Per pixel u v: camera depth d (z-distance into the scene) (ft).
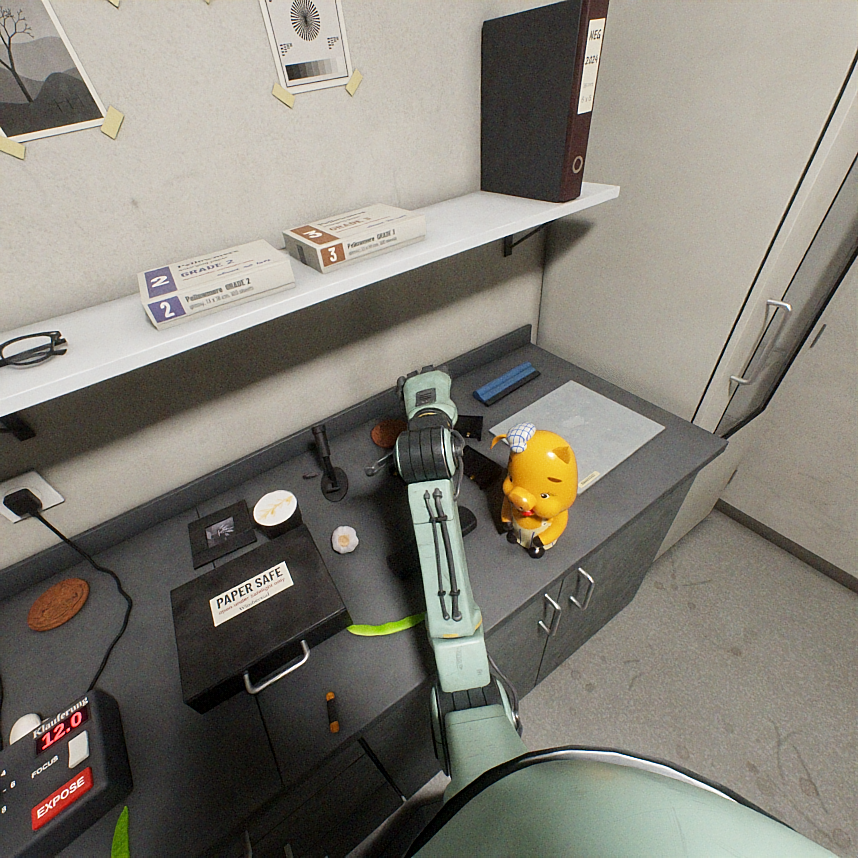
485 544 2.536
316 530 2.761
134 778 1.850
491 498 2.794
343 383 3.281
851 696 3.971
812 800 3.483
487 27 2.436
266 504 2.608
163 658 2.233
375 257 2.187
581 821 0.274
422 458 1.683
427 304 3.332
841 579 4.713
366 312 3.065
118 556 2.783
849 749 3.693
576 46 2.093
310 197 2.454
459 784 0.925
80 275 2.061
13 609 2.571
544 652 3.475
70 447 2.436
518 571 2.378
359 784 2.548
